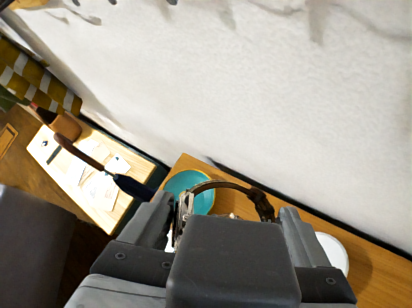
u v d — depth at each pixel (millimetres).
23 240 902
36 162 1994
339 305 74
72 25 337
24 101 894
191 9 188
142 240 119
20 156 2127
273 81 214
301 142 278
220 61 232
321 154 274
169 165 1037
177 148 669
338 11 123
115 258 89
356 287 343
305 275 90
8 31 617
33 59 656
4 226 831
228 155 473
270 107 254
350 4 114
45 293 973
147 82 380
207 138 456
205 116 372
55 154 1227
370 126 187
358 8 114
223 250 67
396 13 102
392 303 313
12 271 836
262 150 362
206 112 357
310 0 127
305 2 130
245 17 167
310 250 122
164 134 614
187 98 351
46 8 329
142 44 282
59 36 412
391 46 120
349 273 356
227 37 197
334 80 171
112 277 80
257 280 57
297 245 128
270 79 214
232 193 481
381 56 129
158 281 81
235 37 192
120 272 82
